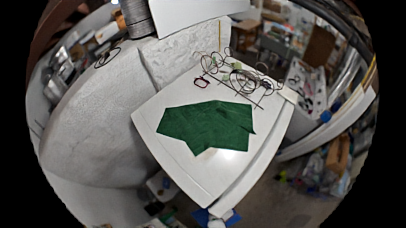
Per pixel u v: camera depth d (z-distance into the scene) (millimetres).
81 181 331
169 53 539
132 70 494
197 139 389
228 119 421
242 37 3125
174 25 465
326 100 822
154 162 1149
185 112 464
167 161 343
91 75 363
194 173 313
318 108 880
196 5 477
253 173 290
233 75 586
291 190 948
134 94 573
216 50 811
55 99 291
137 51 468
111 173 644
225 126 414
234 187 271
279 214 697
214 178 297
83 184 348
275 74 2687
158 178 1131
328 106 817
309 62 1789
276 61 2811
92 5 902
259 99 477
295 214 534
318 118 795
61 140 213
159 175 1159
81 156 357
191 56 666
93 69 398
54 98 280
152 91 663
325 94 879
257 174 285
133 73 507
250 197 1094
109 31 1182
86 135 382
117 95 485
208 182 290
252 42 3550
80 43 861
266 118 415
